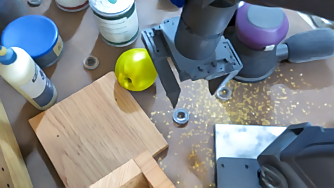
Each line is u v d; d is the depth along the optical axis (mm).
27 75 463
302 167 330
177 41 370
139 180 341
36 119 534
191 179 505
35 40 577
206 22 307
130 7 546
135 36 627
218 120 553
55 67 604
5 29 586
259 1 219
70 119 534
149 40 403
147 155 327
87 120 533
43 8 672
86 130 525
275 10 495
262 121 552
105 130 524
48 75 596
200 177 506
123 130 524
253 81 580
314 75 595
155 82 589
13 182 434
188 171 511
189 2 303
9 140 502
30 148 530
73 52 621
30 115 558
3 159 430
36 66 494
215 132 530
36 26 592
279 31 484
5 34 581
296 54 556
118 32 584
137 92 579
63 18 660
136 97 574
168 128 546
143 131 523
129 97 553
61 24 653
